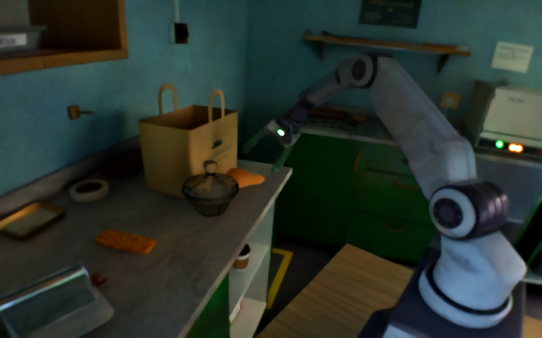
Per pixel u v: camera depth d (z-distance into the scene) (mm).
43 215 672
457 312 360
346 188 1595
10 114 635
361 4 1557
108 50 547
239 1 1611
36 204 698
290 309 621
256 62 1860
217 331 683
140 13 954
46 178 744
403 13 1522
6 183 656
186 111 929
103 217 699
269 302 1480
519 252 1597
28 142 694
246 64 1882
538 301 1514
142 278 536
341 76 589
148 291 509
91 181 814
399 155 1441
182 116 916
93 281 515
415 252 1653
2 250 557
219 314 673
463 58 1542
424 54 1590
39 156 731
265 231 1168
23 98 657
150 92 1102
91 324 431
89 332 421
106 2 542
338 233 1736
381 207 1589
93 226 664
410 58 1618
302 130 1495
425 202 1509
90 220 684
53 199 751
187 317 468
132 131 1056
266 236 1178
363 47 1660
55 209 694
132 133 1058
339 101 1829
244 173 848
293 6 1660
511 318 373
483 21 1436
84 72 808
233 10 1571
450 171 388
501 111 1258
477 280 344
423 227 1573
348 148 1495
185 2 1167
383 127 1604
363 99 1786
